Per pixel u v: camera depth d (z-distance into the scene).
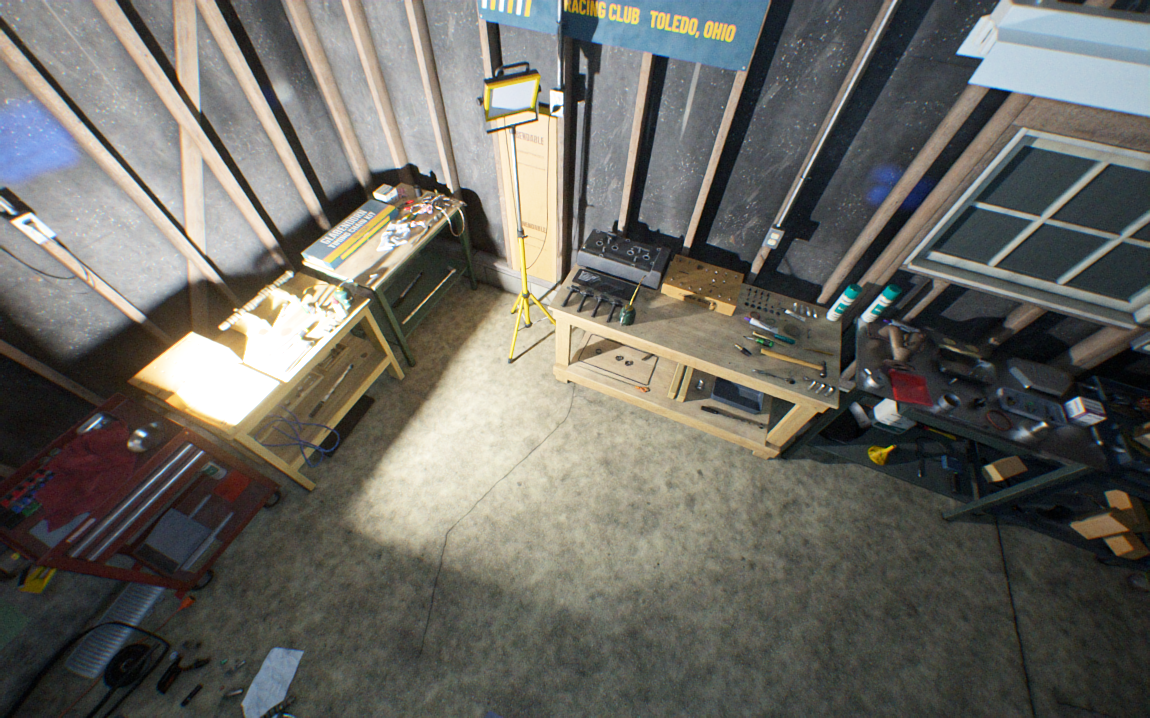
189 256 2.315
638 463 2.559
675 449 2.625
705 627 2.063
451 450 2.558
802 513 2.419
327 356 2.571
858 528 2.382
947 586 2.220
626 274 2.346
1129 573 2.299
